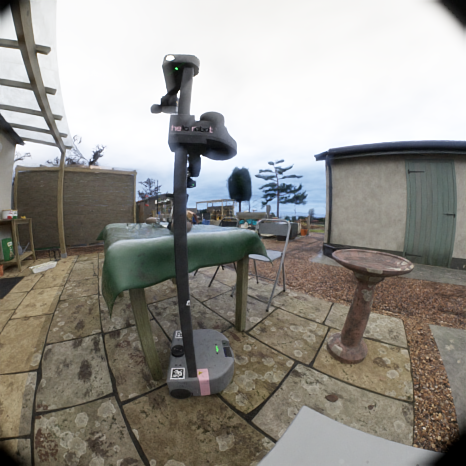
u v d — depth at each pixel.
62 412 0.237
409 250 2.008
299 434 0.120
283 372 0.640
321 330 0.932
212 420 0.400
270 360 0.734
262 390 0.546
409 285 1.267
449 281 1.012
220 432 0.347
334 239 3.201
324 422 0.129
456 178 1.171
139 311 0.535
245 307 1.011
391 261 0.634
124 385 0.500
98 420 0.284
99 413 0.316
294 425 0.137
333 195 3.147
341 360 0.625
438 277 1.215
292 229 5.179
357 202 2.773
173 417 0.396
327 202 3.265
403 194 2.051
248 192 19.652
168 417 0.392
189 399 0.496
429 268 1.582
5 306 0.636
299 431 0.125
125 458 0.175
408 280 1.393
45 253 2.445
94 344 0.706
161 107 0.481
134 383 0.528
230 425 0.379
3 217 1.262
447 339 0.390
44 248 2.760
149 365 0.554
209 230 0.948
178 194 0.431
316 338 0.862
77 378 0.438
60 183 2.181
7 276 1.100
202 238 0.657
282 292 1.575
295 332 0.954
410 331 0.641
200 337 0.756
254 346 0.857
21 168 2.072
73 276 1.629
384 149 2.045
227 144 0.452
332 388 0.480
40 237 2.661
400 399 0.268
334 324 0.969
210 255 0.672
